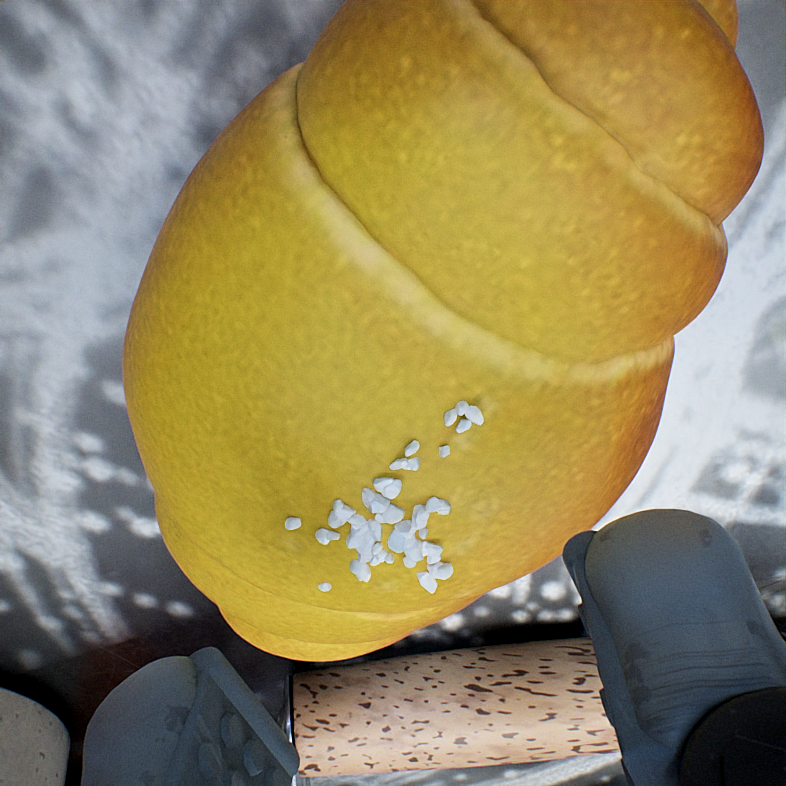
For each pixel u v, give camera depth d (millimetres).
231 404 96
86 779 81
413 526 99
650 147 86
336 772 209
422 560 106
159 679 85
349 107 86
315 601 116
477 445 95
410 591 111
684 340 156
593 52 82
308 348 91
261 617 131
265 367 93
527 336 92
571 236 86
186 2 107
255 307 92
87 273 134
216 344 95
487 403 93
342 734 205
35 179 122
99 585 191
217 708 84
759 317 154
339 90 87
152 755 79
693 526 74
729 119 86
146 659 215
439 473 96
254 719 89
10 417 153
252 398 95
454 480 97
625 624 69
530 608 218
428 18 84
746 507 195
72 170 121
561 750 210
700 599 68
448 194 84
